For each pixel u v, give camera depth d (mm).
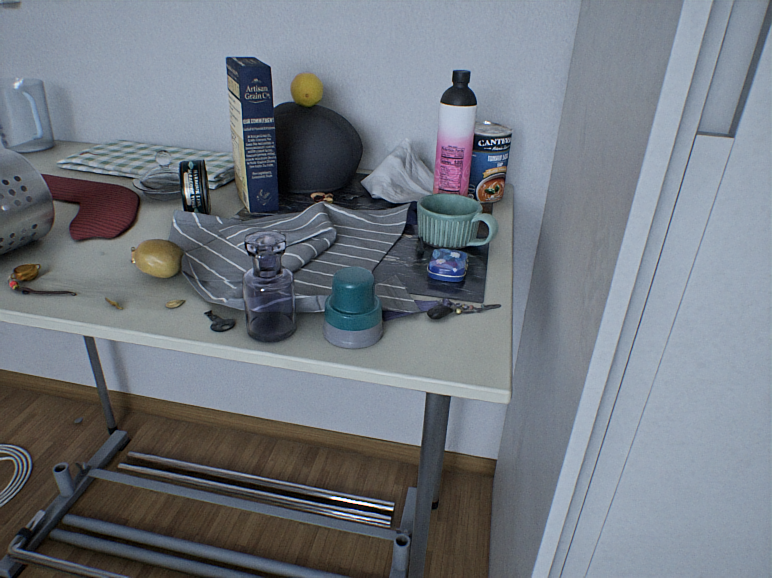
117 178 956
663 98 370
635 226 414
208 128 1093
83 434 1437
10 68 1118
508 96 954
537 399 770
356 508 1272
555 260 776
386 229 795
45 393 1560
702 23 345
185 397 1461
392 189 894
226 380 1402
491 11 898
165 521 1219
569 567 639
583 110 695
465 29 918
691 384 496
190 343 546
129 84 1083
